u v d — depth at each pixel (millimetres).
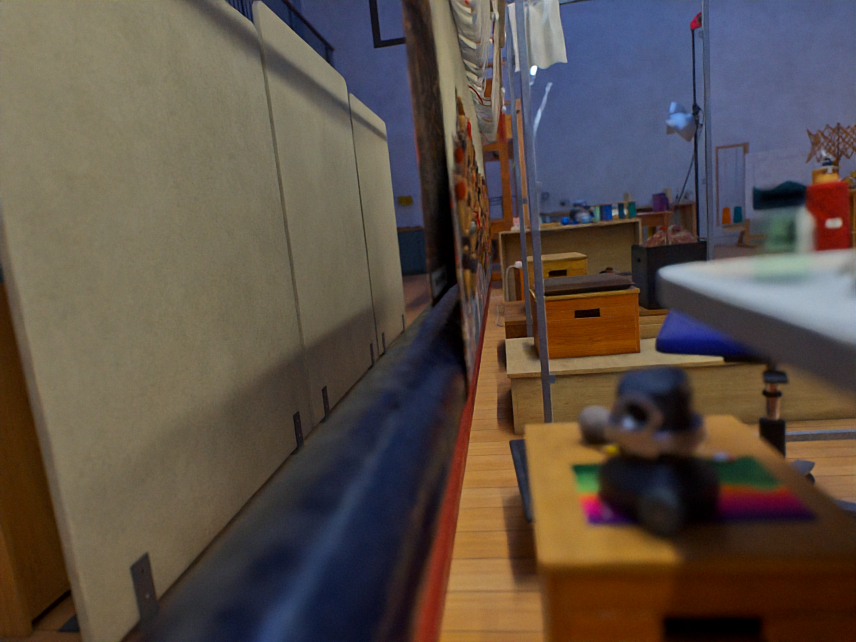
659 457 616
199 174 1649
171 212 1493
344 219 3147
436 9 1062
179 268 1510
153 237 1408
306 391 2363
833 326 342
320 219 2727
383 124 4488
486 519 1588
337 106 3188
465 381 1161
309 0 10702
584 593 575
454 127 1345
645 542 582
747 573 549
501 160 6857
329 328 2731
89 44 1235
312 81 2773
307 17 10759
